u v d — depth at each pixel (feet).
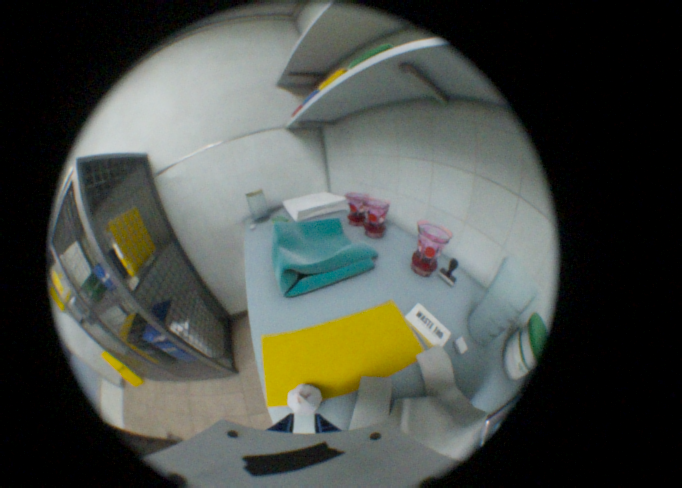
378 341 0.735
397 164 1.363
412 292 0.950
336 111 1.421
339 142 2.173
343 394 0.538
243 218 2.967
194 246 2.814
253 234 2.243
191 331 2.294
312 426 0.416
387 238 1.589
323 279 1.140
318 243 1.625
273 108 1.898
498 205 0.389
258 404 2.263
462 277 0.874
